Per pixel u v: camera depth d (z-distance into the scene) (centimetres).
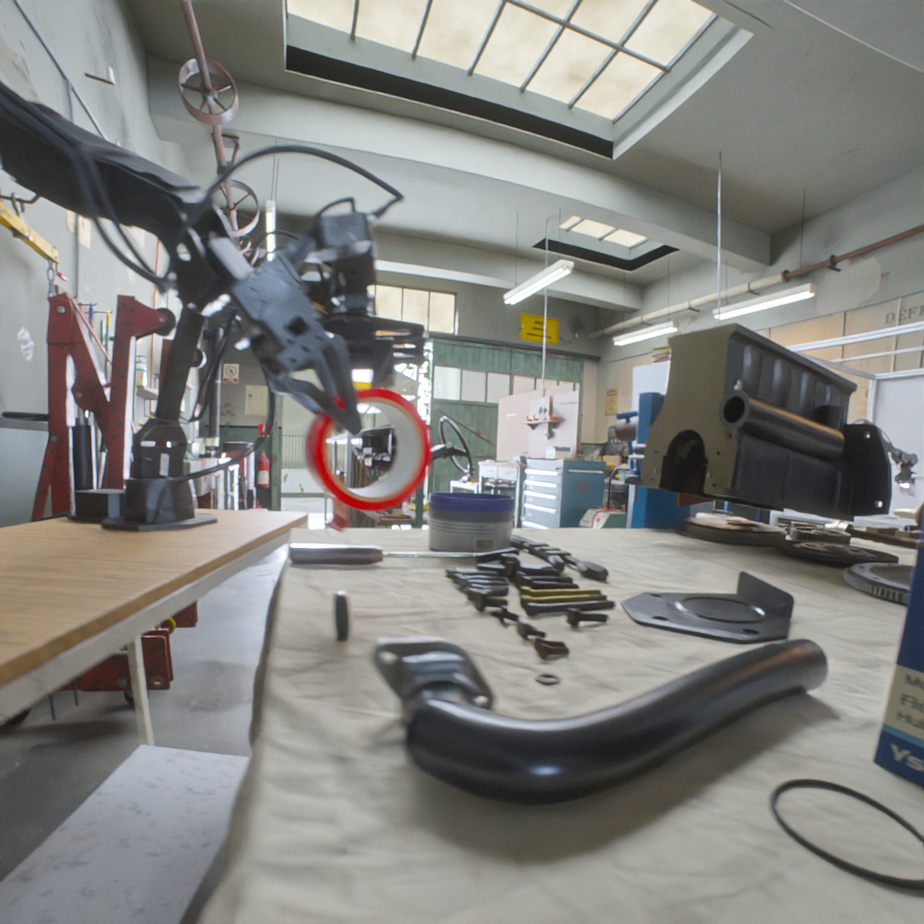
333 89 323.8
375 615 43.9
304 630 38.9
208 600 301.4
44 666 30.8
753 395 76.1
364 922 13.3
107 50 237.9
